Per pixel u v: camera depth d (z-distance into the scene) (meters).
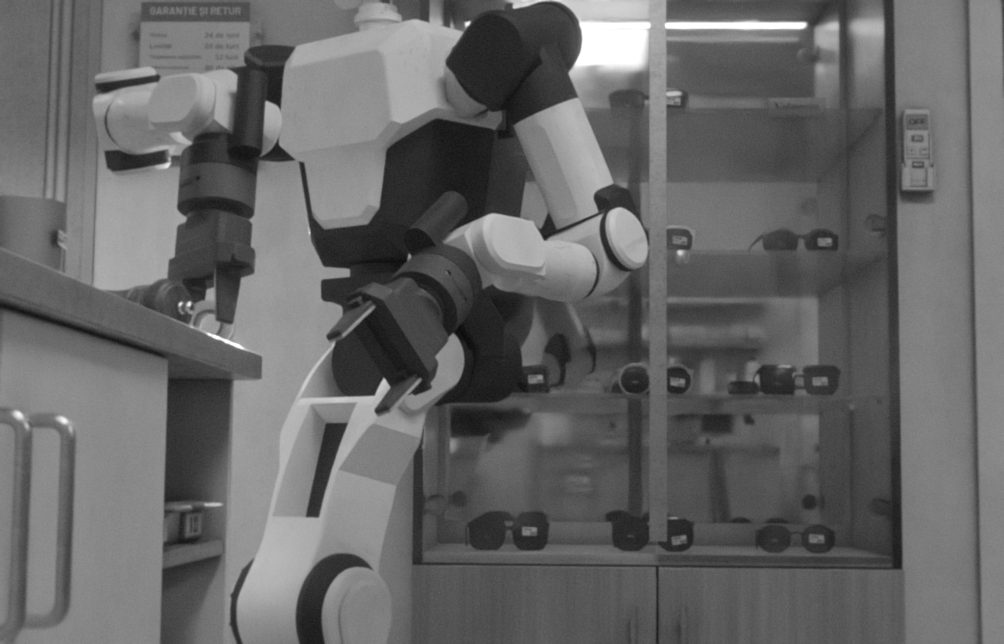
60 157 3.131
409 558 3.039
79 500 1.196
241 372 1.756
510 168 2.226
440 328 1.707
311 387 2.138
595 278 1.973
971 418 3.040
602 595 2.633
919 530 3.022
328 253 2.154
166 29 3.123
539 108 2.013
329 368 2.165
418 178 2.068
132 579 1.350
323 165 2.123
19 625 0.955
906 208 3.082
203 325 3.092
